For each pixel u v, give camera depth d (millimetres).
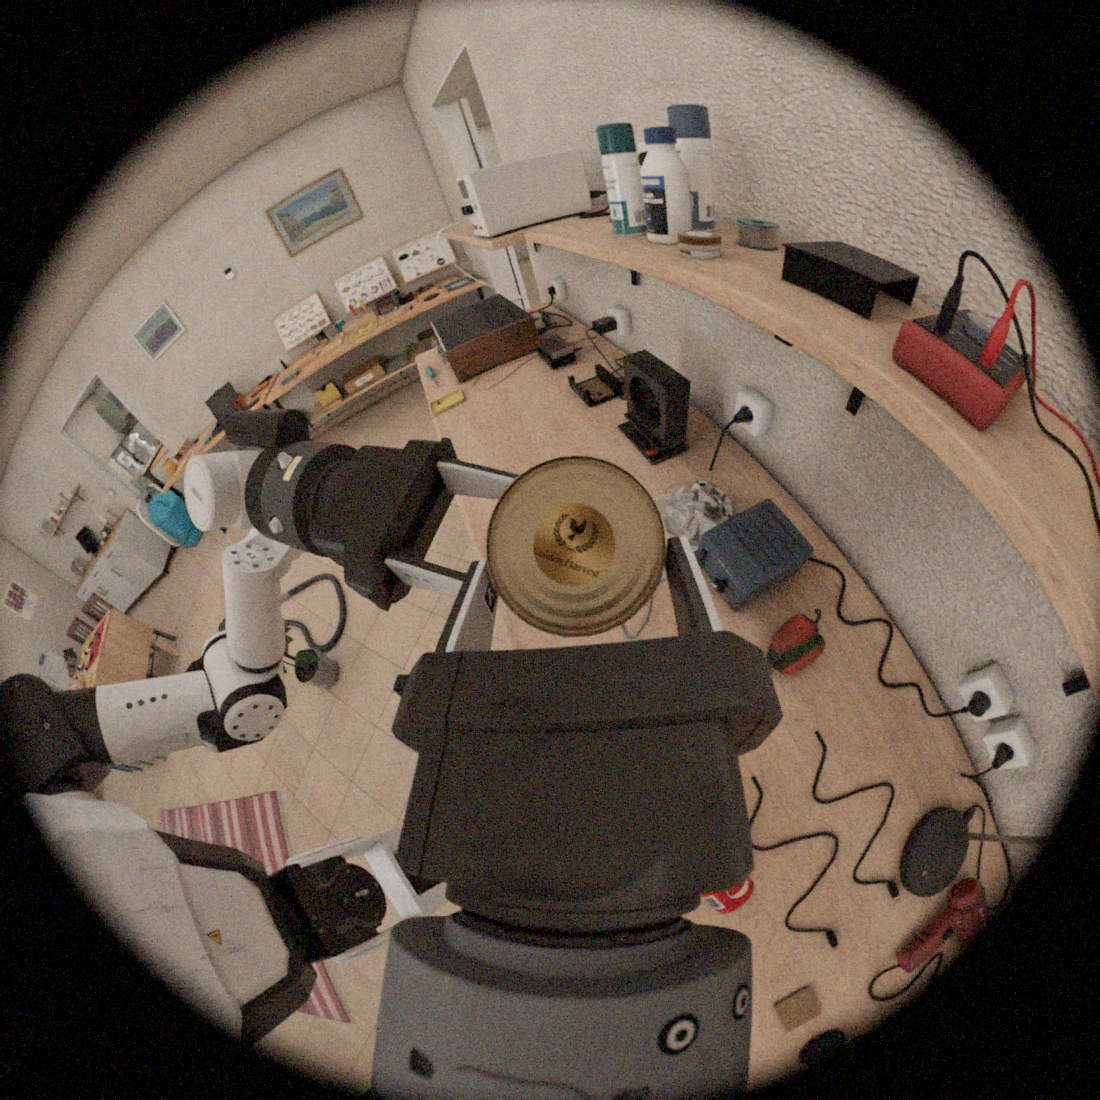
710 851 51
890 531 397
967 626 279
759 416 553
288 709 1527
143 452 3696
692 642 87
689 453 704
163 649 1820
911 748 319
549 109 469
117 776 1433
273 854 1088
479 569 153
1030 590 169
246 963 101
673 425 634
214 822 1192
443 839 63
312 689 1563
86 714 137
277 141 935
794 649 409
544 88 412
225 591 270
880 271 160
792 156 207
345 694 1513
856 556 491
